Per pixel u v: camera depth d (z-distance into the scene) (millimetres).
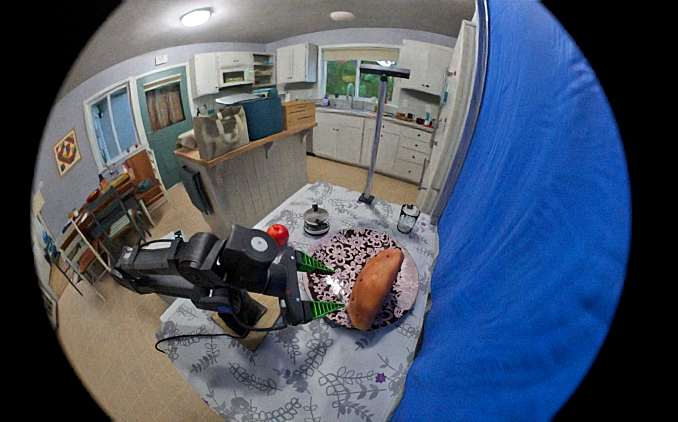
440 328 291
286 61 2445
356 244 579
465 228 359
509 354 81
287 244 577
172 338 277
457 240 389
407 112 2400
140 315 786
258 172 1318
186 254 202
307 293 419
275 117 1099
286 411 213
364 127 2366
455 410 93
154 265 200
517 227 162
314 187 858
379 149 2439
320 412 217
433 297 422
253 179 1298
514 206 187
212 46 1731
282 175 1591
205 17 759
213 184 994
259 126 1016
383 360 312
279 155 1455
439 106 972
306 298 436
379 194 2277
